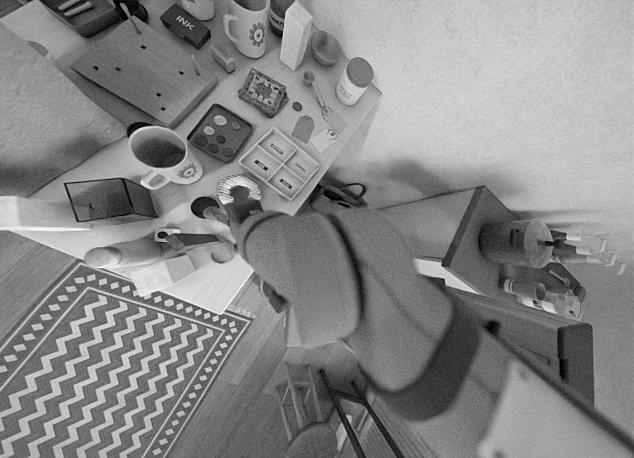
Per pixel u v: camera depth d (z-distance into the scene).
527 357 0.088
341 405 1.183
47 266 0.903
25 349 0.862
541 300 0.593
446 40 0.410
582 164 0.488
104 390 0.948
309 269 0.069
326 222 0.086
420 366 0.070
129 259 0.286
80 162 0.328
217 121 0.404
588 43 0.327
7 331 0.850
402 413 0.070
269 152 0.444
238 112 0.427
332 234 0.079
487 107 0.480
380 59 0.504
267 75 0.454
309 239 0.077
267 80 0.443
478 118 0.512
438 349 0.072
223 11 0.425
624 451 0.067
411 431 1.067
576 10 0.305
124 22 0.345
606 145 0.432
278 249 0.101
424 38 0.425
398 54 0.475
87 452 0.917
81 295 0.934
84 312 0.935
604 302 0.849
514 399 0.068
